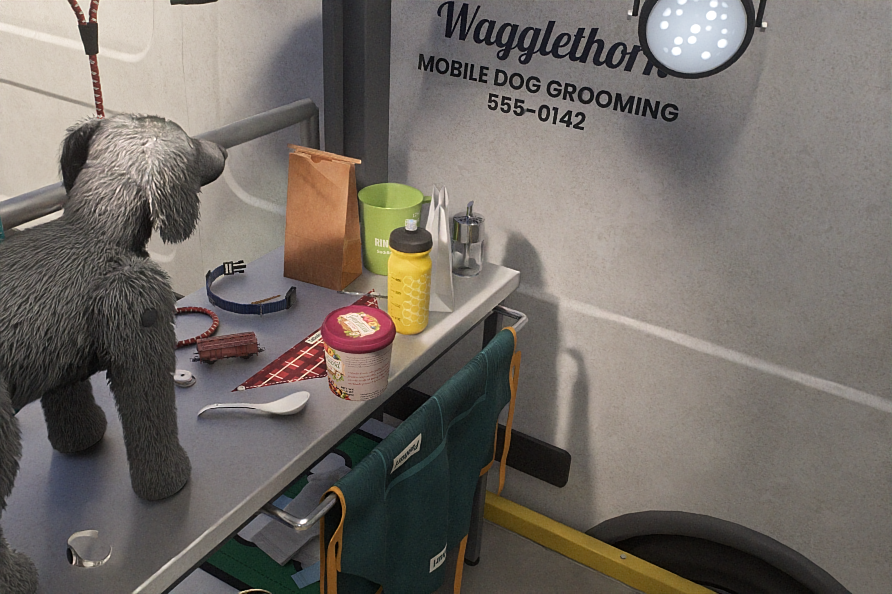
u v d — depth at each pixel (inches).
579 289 75.00
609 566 80.45
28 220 49.35
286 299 59.79
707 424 73.07
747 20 53.06
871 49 57.07
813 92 59.61
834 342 64.90
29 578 36.48
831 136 59.82
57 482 43.76
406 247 54.68
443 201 61.65
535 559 82.51
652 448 77.07
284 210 90.16
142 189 38.93
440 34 73.18
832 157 60.17
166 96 92.31
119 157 38.24
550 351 78.77
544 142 71.09
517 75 70.60
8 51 103.87
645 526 79.91
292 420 49.25
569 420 80.82
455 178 77.25
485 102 72.83
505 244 77.24
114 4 92.25
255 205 91.81
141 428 40.21
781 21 59.37
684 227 67.57
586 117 68.60
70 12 96.17
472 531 79.45
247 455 46.37
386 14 67.42
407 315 57.11
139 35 91.64
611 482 81.13
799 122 60.62
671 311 71.12
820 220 61.87
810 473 69.79
